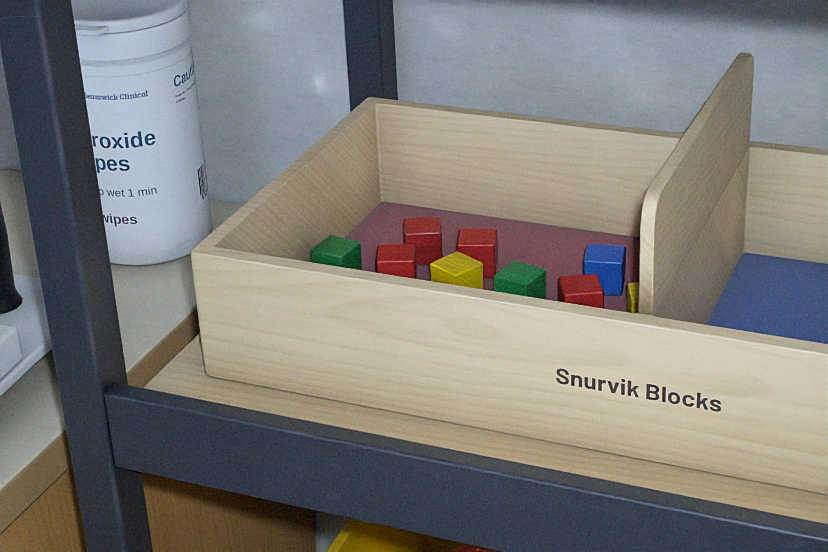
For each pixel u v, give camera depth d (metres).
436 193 1.140
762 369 0.819
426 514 0.872
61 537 1.114
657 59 1.175
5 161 1.469
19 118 0.855
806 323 0.980
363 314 0.904
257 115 1.337
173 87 1.231
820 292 1.013
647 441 0.867
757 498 0.840
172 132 1.244
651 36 1.169
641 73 1.185
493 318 0.870
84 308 0.900
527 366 0.876
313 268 0.907
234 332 0.947
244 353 0.952
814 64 1.131
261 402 0.944
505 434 0.903
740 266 1.049
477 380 0.893
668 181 0.833
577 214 1.103
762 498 0.839
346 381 0.931
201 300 0.946
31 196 0.877
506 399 0.891
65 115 0.852
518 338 0.870
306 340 0.929
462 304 0.874
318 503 0.899
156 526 1.236
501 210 1.125
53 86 0.839
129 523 0.978
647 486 0.853
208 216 1.312
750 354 0.818
